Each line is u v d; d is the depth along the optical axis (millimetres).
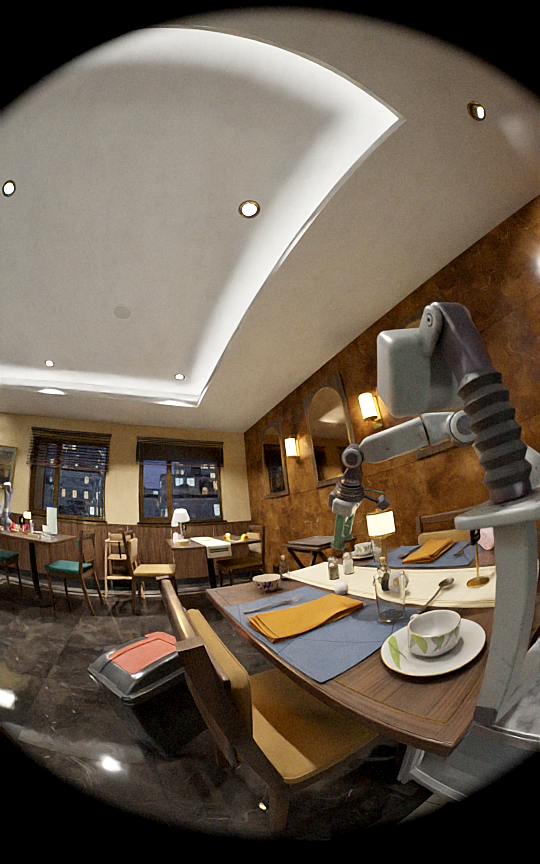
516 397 910
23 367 1810
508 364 947
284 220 1192
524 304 797
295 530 2659
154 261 1314
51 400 2234
